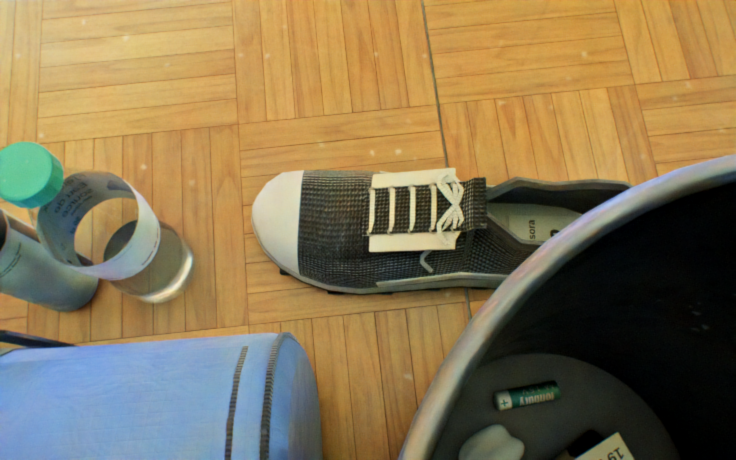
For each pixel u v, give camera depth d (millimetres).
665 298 323
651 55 576
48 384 294
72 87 572
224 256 526
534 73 572
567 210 500
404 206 444
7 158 318
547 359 496
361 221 460
